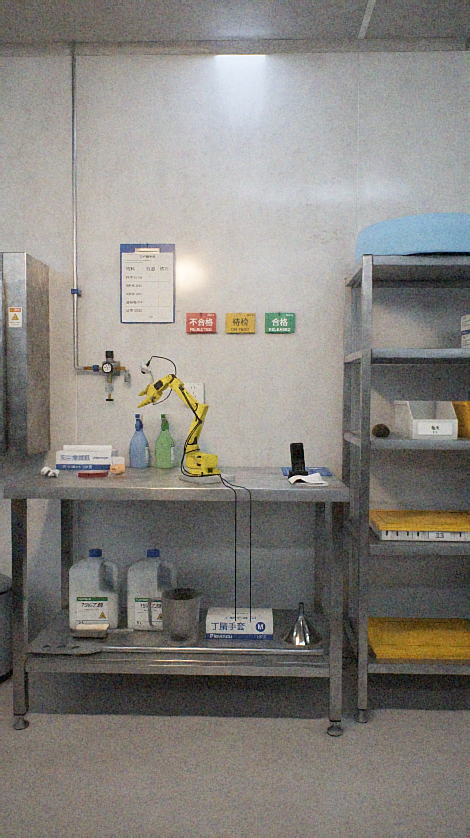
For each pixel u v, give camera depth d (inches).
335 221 97.45
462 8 87.40
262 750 74.15
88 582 88.82
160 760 72.04
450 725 79.92
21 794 65.84
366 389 78.80
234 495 75.94
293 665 77.98
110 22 91.04
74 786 67.22
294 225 97.66
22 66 97.94
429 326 97.66
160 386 83.95
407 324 97.76
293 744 75.44
